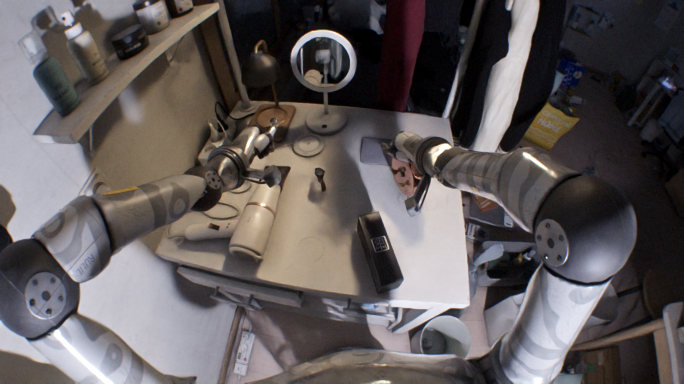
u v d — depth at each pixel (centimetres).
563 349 15.4
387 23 63.4
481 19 73.2
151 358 55.4
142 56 34.6
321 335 113.4
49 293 9.8
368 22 217.9
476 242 140.6
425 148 39.3
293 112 85.3
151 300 58.3
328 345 110.8
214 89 79.9
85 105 27.2
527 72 66.0
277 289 58.6
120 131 45.4
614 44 257.1
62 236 12.0
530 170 16.9
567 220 12.5
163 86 56.3
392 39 59.1
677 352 37.2
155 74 52.4
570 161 181.7
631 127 224.6
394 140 48.2
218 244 59.4
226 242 59.8
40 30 21.0
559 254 13.0
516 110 76.2
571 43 285.0
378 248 52.5
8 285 7.5
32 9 18.1
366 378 20.5
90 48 26.6
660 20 170.6
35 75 19.4
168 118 60.8
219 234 57.1
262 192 60.2
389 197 68.1
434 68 199.7
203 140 79.0
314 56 66.8
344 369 21.8
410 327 92.7
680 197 145.2
